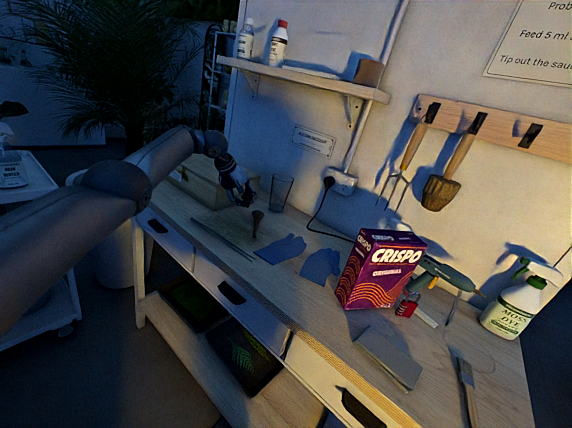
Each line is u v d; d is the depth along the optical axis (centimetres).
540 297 63.3
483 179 70.5
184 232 79.9
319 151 99.7
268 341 69.7
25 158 113.0
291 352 64.7
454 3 66.1
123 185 38.0
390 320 64.6
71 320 122.0
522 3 58.7
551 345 205.3
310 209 109.0
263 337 70.7
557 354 197.6
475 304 78.5
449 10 67.0
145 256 159.3
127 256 147.6
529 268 62.3
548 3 56.4
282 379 111.7
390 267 60.7
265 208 105.4
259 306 68.7
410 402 47.1
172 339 116.4
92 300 148.4
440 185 68.8
